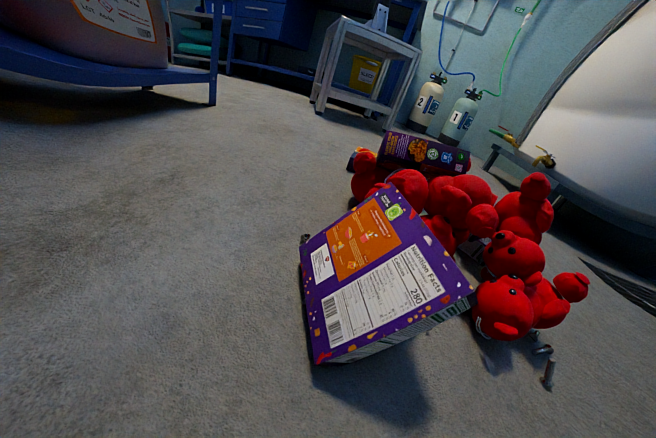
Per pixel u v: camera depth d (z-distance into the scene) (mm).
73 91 503
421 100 1563
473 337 228
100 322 130
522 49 1264
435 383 175
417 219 161
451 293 118
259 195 333
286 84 1999
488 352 215
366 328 140
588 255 704
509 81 1424
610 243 905
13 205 180
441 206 271
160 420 103
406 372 179
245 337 167
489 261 254
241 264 223
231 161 395
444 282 124
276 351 165
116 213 216
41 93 426
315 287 190
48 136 292
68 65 300
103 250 176
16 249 149
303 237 272
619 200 595
